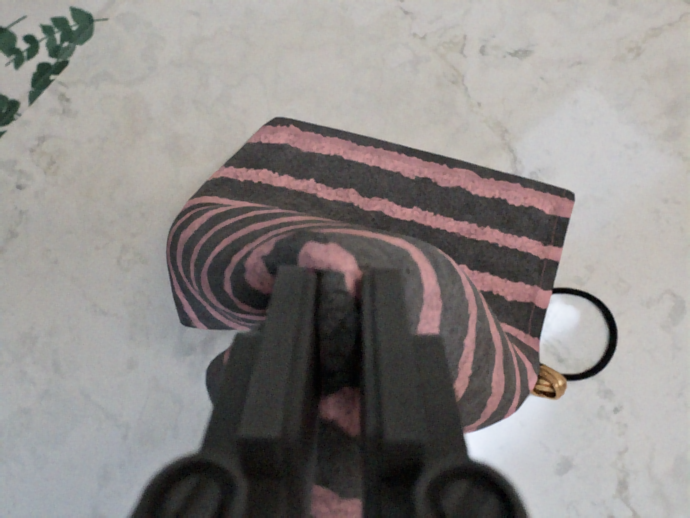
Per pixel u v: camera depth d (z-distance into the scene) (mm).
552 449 313
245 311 178
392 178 317
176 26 329
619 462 312
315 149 319
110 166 330
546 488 313
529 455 314
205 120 327
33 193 332
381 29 323
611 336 310
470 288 170
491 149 318
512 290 310
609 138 315
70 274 330
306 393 70
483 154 319
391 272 86
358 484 108
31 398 329
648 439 311
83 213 330
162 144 328
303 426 65
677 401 311
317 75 324
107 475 326
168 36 329
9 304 331
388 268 87
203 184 312
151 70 330
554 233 311
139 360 327
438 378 75
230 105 327
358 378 98
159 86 329
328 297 86
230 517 52
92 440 327
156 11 330
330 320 85
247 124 326
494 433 315
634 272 313
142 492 54
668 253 312
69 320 329
